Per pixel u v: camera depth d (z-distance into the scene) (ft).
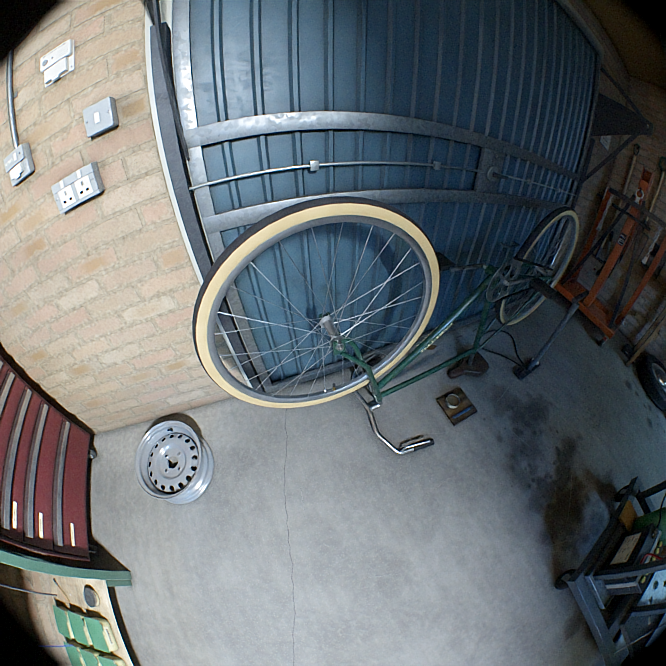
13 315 1.197
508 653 0.872
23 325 1.350
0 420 0.860
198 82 1.065
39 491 1.077
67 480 1.666
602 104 1.768
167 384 3.049
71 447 2.028
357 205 1.342
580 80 1.539
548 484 2.616
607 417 3.201
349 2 0.854
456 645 1.207
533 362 3.993
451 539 2.329
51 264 1.307
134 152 1.231
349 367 4.323
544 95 1.834
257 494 2.787
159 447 2.832
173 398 3.281
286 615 1.654
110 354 2.297
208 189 1.662
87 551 1.290
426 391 3.967
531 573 1.721
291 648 1.304
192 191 1.680
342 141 1.889
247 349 3.067
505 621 1.298
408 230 1.609
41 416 1.573
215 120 1.358
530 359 4.338
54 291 1.466
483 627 1.323
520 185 2.995
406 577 2.031
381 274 3.251
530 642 0.883
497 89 1.751
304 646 1.343
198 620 1.370
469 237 3.401
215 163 1.613
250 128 1.457
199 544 2.175
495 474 2.892
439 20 1.051
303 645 1.353
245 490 2.809
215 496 2.694
